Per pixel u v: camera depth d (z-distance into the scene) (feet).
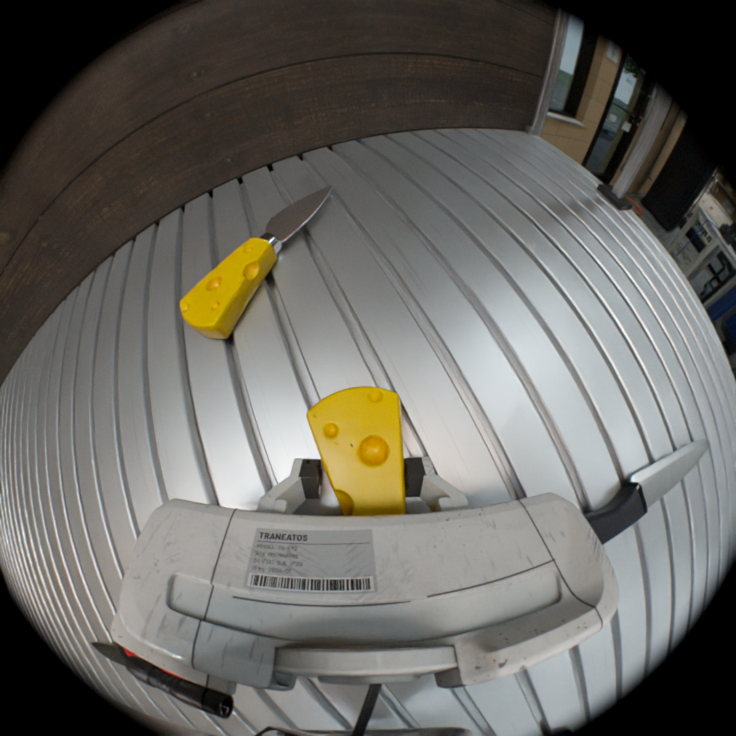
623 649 0.220
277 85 0.643
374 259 0.712
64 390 0.654
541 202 0.812
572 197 0.853
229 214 0.863
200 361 0.638
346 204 0.817
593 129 3.042
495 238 0.728
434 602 0.217
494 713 0.238
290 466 0.535
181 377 0.631
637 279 0.664
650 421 0.487
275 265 0.732
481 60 0.650
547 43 0.428
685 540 0.311
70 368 0.687
